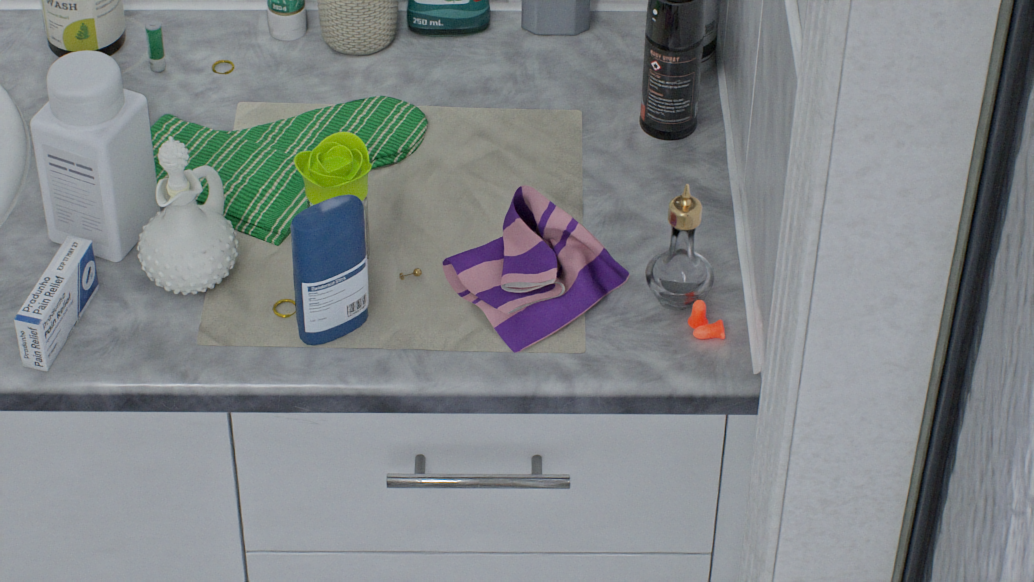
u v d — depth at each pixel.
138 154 1.845
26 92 2.042
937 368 1.589
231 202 1.910
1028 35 1.373
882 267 1.541
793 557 1.744
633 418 1.829
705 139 1.995
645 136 1.998
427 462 1.865
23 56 2.082
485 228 1.906
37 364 1.776
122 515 1.910
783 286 1.600
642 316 1.829
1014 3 1.377
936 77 1.432
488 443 1.849
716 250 1.888
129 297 1.843
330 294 1.768
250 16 2.128
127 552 1.942
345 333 1.807
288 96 2.039
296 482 1.881
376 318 1.824
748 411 1.787
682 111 1.975
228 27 2.115
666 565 1.951
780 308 1.616
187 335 1.810
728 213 1.922
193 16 2.128
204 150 1.958
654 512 1.905
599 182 1.952
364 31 2.061
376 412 1.789
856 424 1.645
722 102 2.034
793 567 1.752
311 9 2.137
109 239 1.855
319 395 1.777
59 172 1.828
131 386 1.775
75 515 1.910
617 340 1.808
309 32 2.110
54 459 1.864
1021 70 1.391
